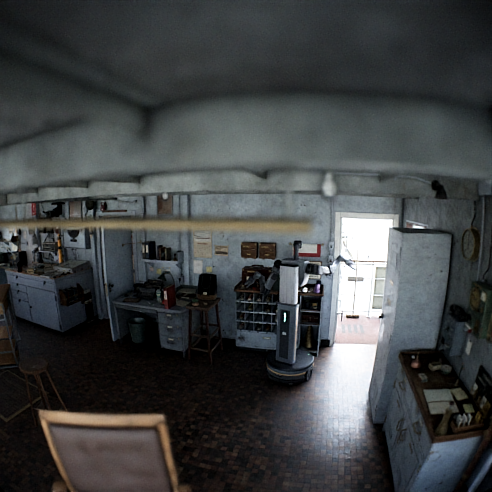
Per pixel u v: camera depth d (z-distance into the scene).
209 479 1.961
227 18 0.296
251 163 0.599
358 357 4.114
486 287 1.533
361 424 2.634
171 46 0.359
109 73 0.417
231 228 0.660
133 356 4.053
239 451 2.339
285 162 0.584
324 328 4.526
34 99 0.319
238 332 4.416
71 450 0.800
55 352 3.791
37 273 4.383
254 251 4.476
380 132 0.537
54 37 0.264
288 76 0.486
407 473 1.479
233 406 3.061
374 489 1.731
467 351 1.799
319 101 0.553
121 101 0.530
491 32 0.218
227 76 0.488
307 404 3.080
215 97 0.595
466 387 1.684
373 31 0.301
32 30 0.229
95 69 0.382
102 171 0.672
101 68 0.394
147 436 0.890
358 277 5.660
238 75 0.485
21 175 0.744
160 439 0.923
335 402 3.079
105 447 0.844
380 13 0.256
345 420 2.734
